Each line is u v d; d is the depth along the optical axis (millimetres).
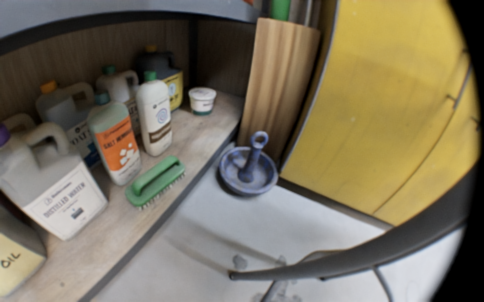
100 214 348
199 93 662
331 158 365
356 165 320
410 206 208
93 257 264
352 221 383
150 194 363
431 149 137
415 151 179
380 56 181
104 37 455
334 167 369
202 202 513
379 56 183
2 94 259
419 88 134
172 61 659
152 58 521
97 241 294
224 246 396
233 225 445
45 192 212
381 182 276
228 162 597
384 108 219
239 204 502
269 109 534
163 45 692
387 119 221
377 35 166
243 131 645
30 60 295
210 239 414
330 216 421
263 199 511
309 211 452
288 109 491
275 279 164
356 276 234
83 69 444
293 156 441
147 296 286
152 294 291
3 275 129
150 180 365
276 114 527
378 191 289
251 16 397
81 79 451
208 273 338
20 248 174
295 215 449
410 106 165
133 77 528
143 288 302
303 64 392
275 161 622
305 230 401
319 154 385
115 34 483
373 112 242
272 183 474
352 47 218
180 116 698
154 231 358
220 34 775
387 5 116
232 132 638
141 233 320
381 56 180
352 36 206
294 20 537
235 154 610
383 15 134
